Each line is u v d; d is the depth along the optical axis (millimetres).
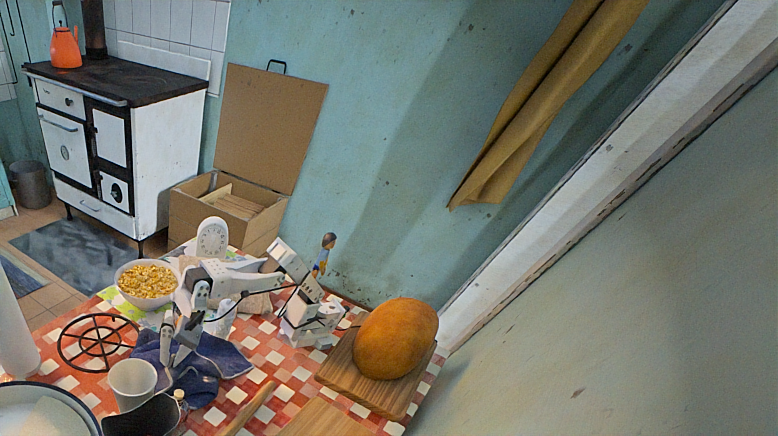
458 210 1365
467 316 1414
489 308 669
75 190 2114
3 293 457
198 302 447
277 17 1384
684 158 395
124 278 673
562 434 243
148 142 1644
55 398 539
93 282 2023
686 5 847
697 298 222
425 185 1387
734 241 229
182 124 1731
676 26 870
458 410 462
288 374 651
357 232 1664
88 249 2230
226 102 1689
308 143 1558
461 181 1274
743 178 269
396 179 1439
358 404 578
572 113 1051
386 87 1293
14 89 2336
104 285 2008
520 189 1219
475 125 1199
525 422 297
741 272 205
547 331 390
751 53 750
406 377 592
